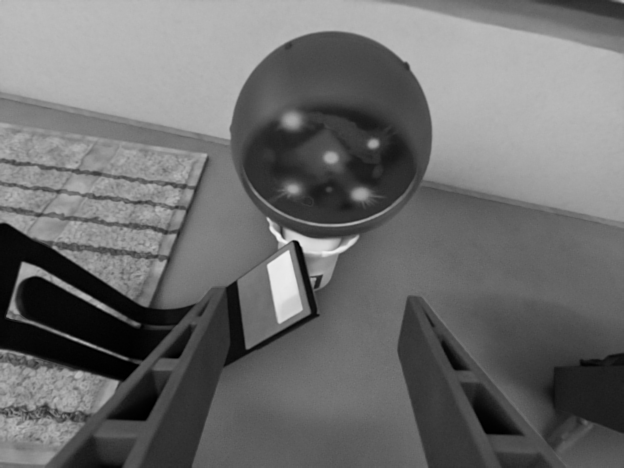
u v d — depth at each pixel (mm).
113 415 55
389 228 241
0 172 218
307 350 177
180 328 74
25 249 109
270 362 170
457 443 58
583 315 216
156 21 225
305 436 151
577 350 199
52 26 237
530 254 245
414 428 160
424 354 77
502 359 189
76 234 197
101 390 148
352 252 222
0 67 268
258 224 226
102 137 260
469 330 198
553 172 266
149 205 218
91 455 52
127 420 59
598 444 167
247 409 155
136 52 242
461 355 71
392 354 182
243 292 160
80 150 241
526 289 223
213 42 229
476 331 198
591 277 239
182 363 65
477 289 218
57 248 189
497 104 233
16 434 134
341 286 205
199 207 229
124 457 53
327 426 155
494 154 262
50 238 192
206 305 84
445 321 199
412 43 212
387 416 162
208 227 219
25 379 147
